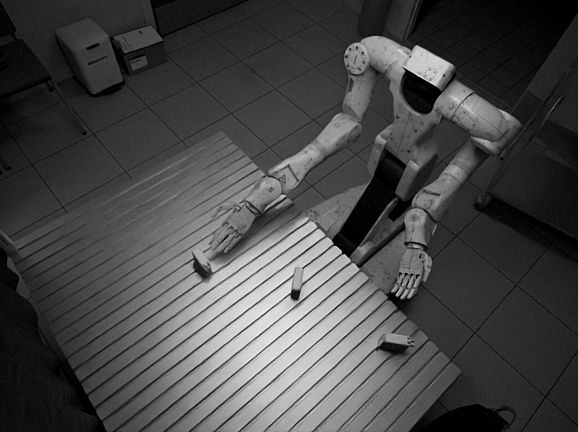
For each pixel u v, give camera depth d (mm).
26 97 2759
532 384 1944
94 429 1075
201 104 2818
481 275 2237
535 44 3422
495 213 2466
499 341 2046
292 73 3047
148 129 2668
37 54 2646
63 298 1287
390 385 1204
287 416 1144
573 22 2323
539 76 2622
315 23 3404
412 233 1287
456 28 3481
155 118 2723
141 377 1177
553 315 2138
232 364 1210
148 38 2881
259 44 3210
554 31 3542
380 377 1215
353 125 1418
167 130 2672
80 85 2850
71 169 2461
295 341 1258
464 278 2222
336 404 1168
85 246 1388
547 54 3357
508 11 3669
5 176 2406
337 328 1286
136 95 2831
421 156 1376
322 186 2500
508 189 2340
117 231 1425
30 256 1370
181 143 2620
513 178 2387
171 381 1176
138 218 1472
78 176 2436
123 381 1168
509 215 2464
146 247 1399
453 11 3618
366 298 1346
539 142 2809
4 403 701
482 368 1970
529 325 2099
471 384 1927
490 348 2024
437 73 1070
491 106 1092
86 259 1366
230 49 3156
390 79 1231
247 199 1332
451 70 1062
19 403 747
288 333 1269
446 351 2004
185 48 3131
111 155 2536
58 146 2549
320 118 2812
